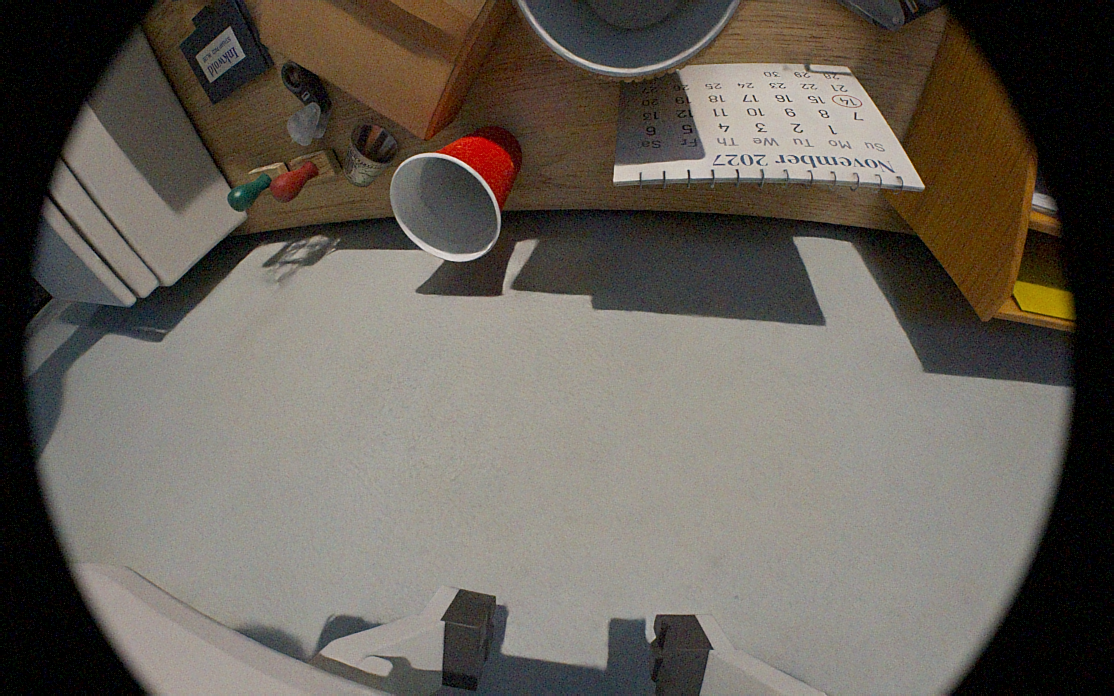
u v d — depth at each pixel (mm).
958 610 97
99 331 386
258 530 169
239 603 142
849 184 137
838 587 120
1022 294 127
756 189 258
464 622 68
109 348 342
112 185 224
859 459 154
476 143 225
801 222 294
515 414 202
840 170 139
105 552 159
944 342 187
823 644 107
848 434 163
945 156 152
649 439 181
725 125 169
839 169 140
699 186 270
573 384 211
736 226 299
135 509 181
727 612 124
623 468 173
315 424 215
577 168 283
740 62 193
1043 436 129
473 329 253
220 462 203
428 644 62
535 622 133
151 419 240
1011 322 185
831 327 211
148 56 216
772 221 299
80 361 340
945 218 159
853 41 158
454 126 273
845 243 267
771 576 130
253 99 270
